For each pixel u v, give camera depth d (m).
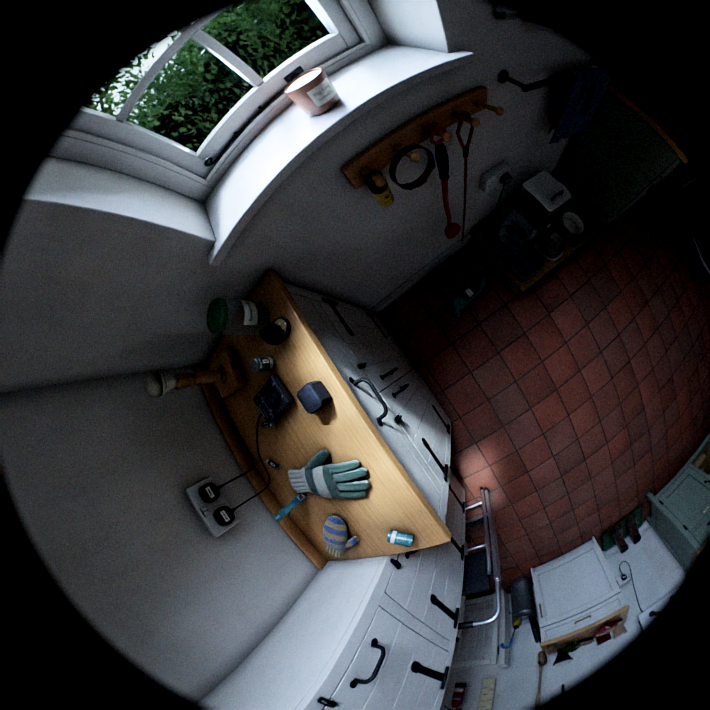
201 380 0.470
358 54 0.159
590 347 0.859
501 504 1.122
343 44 0.129
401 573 0.428
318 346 0.467
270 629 0.253
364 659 0.173
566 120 0.212
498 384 1.105
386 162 0.357
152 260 0.250
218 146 0.256
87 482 0.167
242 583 0.318
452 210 0.707
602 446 0.832
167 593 0.165
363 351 0.738
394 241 0.728
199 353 0.587
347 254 0.652
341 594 0.356
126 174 0.148
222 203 0.317
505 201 0.818
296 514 0.551
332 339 0.599
